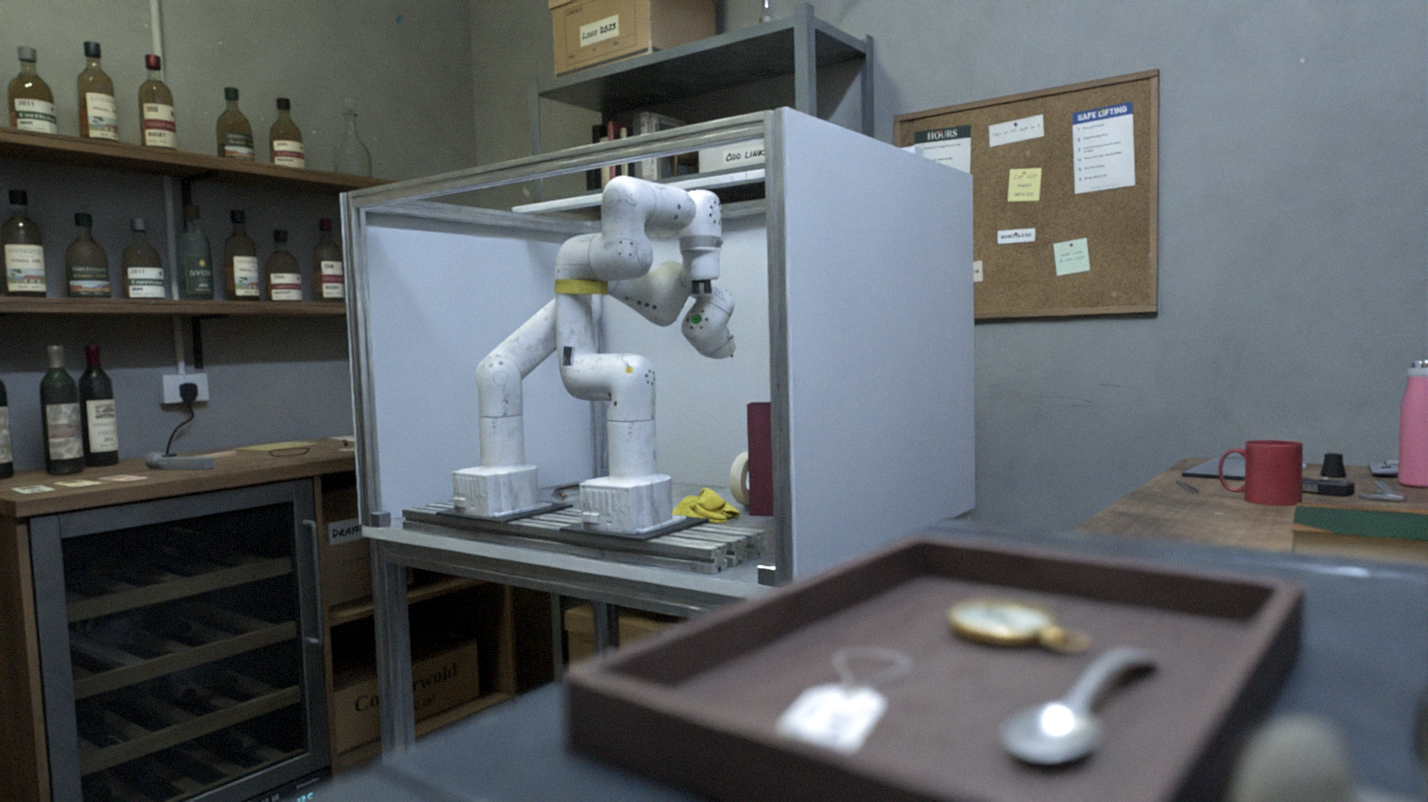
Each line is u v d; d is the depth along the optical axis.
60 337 2.359
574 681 0.337
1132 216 2.105
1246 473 1.528
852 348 1.406
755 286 2.112
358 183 2.796
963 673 0.394
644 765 0.317
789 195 1.246
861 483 1.440
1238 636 0.431
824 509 1.344
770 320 1.274
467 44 3.358
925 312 1.631
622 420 1.507
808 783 0.274
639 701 0.316
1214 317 2.034
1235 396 2.022
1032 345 2.270
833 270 1.352
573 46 2.652
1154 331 2.107
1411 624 0.459
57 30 2.339
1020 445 2.307
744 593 1.335
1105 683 0.378
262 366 2.779
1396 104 1.819
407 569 2.704
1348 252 1.883
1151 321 2.109
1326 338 1.916
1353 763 0.316
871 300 1.455
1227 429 2.036
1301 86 1.907
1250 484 1.517
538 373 2.247
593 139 2.821
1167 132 2.059
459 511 1.702
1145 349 2.121
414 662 2.681
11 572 1.857
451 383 2.035
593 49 2.605
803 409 1.289
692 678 0.390
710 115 2.778
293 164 2.698
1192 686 0.372
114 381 2.460
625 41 2.529
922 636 0.444
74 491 1.898
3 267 2.260
